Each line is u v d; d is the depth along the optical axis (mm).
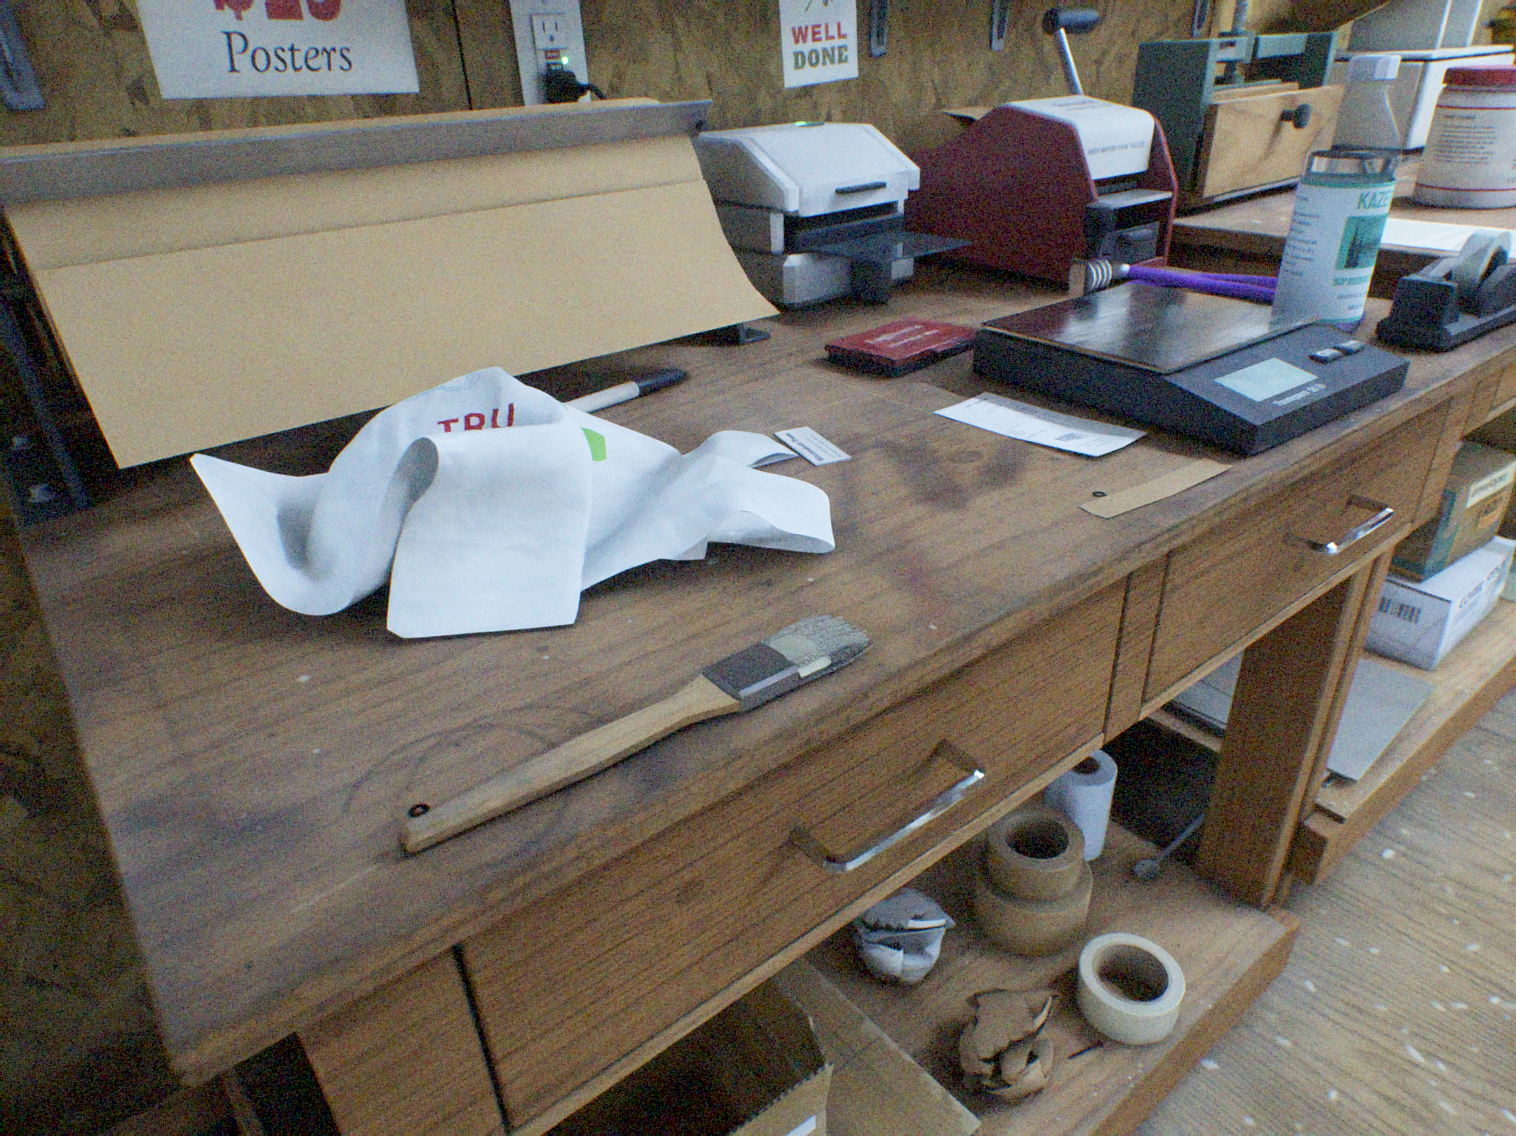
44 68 700
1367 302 906
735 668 399
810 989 1059
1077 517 535
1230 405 605
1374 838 1495
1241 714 1109
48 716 855
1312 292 740
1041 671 556
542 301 695
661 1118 930
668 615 460
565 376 795
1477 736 1695
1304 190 725
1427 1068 1168
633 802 348
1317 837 1254
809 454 626
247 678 427
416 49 844
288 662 437
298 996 287
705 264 771
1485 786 1586
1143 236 975
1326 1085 1154
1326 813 1275
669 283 749
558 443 461
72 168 544
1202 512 542
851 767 473
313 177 630
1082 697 600
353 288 634
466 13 858
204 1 741
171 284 579
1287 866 1308
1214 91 1118
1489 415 1007
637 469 577
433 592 458
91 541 554
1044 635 543
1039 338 698
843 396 727
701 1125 923
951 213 1067
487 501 456
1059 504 551
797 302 944
